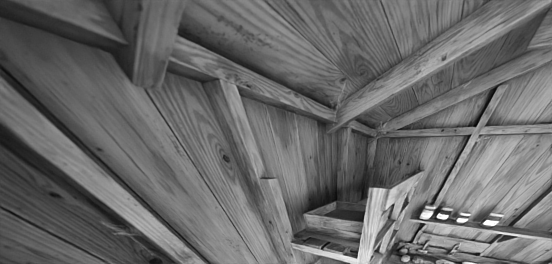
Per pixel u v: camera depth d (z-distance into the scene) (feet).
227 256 1.711
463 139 3.013
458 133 2.863
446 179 3.578
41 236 0.790
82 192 0.819
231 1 0.778
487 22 1.245
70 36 0.651
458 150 3.153
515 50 1.956
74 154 0.686
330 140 2.408
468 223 3.735
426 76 1.579
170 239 1.087
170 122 0.997
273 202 1.606
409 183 1.847
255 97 1.271
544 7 1.143
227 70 0.991
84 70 0.720
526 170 2.980
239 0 0.783
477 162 3.169
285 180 1.974
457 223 3.679
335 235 2.047
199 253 1.464
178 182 1.140
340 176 2.606
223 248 1.636
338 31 1.079
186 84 0.990
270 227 1.967
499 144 2.877
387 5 1.007
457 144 3.095
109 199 0.809
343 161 2.751
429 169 3.568
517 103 2.490
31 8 0.528
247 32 0.927
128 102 0.845
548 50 2.020
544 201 3.067
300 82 1.434
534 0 1.124
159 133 0.977
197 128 1.112
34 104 0.663
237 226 1.670
